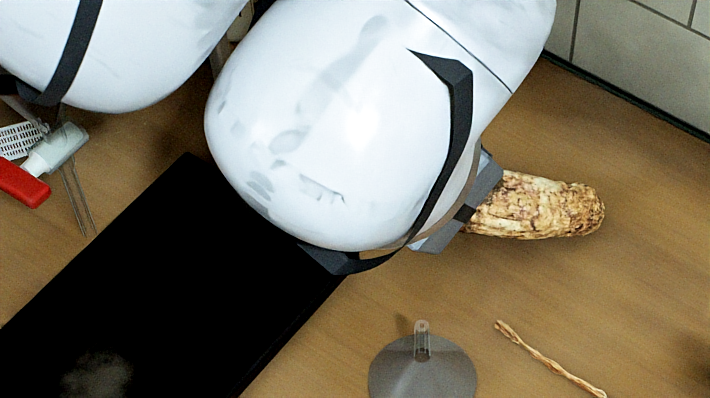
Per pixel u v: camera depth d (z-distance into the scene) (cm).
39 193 57.2
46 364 72.7
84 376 72.4
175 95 84.5
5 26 33.3
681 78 80.9
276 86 38.4
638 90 84.0
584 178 82.5
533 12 40.2
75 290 75.2
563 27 83.6
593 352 76.0
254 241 77.5
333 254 46.6
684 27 77.6
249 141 38.9
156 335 73.9
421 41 38.7
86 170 81.1
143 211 78.2
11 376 72.2
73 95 35.8
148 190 79.0
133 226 77.6
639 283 78.6
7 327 73.8
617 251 79.7
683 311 77.7
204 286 75.7
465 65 39.2
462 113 39.5
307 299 75.6
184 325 74.3
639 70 82.6
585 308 77.5
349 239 40.5
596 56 83.9
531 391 74.6
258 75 38.6
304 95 38.2
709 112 81.7
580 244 79.9
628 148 83.8
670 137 84.5
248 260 76.8
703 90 80.6
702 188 82.5
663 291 78.4
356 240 40.7
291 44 38.5
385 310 76.9
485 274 78.5
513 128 84.3
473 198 53.7
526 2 39.7
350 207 39.3
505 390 74.5
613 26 81.0
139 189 80.5
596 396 74.3
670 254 79.8
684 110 82.9
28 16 33.0
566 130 84.4
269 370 74.5
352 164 38.6
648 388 75.0
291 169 38.8
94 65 34.5
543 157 83.2
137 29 34.1
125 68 34.9
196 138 82.7
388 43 38.5
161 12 34.0
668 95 82.7
